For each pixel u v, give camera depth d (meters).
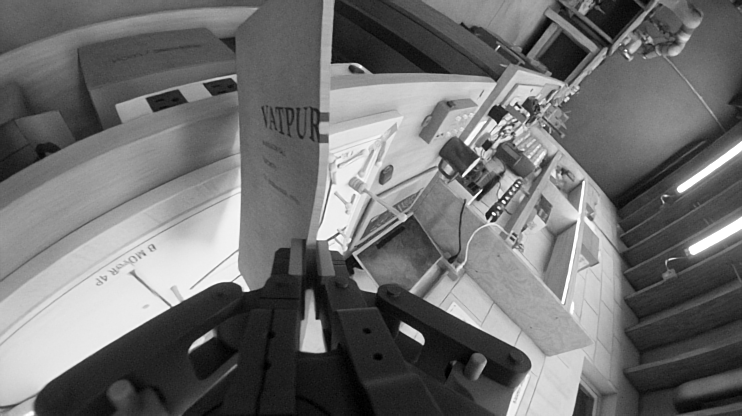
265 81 0.114
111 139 0.100
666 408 1.172
